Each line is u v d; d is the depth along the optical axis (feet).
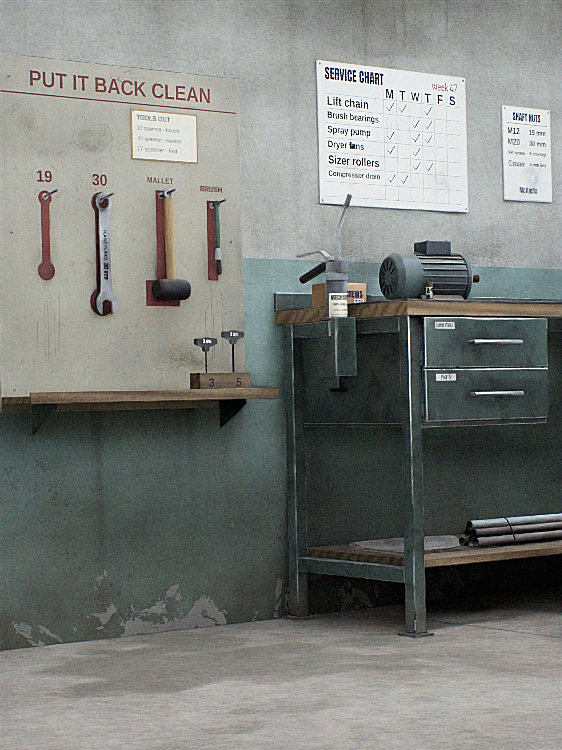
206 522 16.336
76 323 15.400
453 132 18.255
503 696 12.249
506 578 18.613
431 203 18.052
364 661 13.986
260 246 16.774
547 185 19.067
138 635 15.805
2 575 15.063
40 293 15.192
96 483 15.639
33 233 15.164
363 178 17.517
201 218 16.215
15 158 15.074
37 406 15.027
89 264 15.491
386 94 17.720
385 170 17.691
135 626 15.851
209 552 16.349
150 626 15.946
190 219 16.142
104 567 15.670
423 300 15.370
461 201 18.302
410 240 17.908
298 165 17.068
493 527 16.598
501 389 15.927
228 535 16.482
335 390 15.745
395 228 17.791
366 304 15.725
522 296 18.841
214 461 16.404
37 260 15.181
